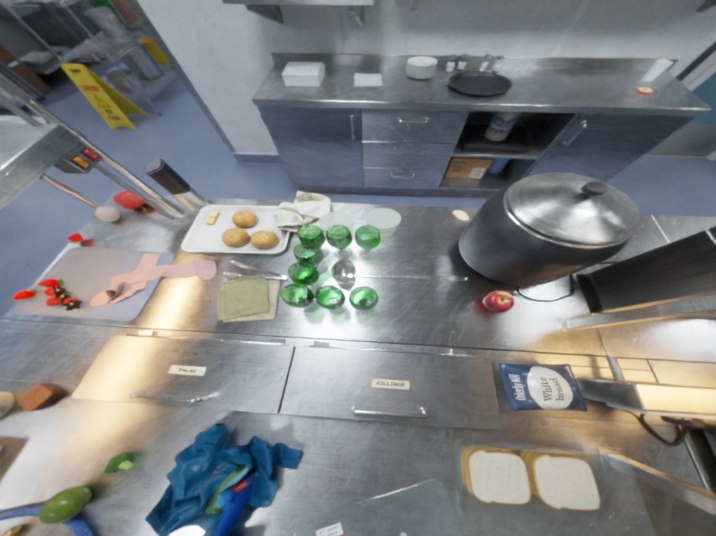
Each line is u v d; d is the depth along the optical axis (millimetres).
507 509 485
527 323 676
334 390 567
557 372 528
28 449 542
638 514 480
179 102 2998
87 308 708
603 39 1330
